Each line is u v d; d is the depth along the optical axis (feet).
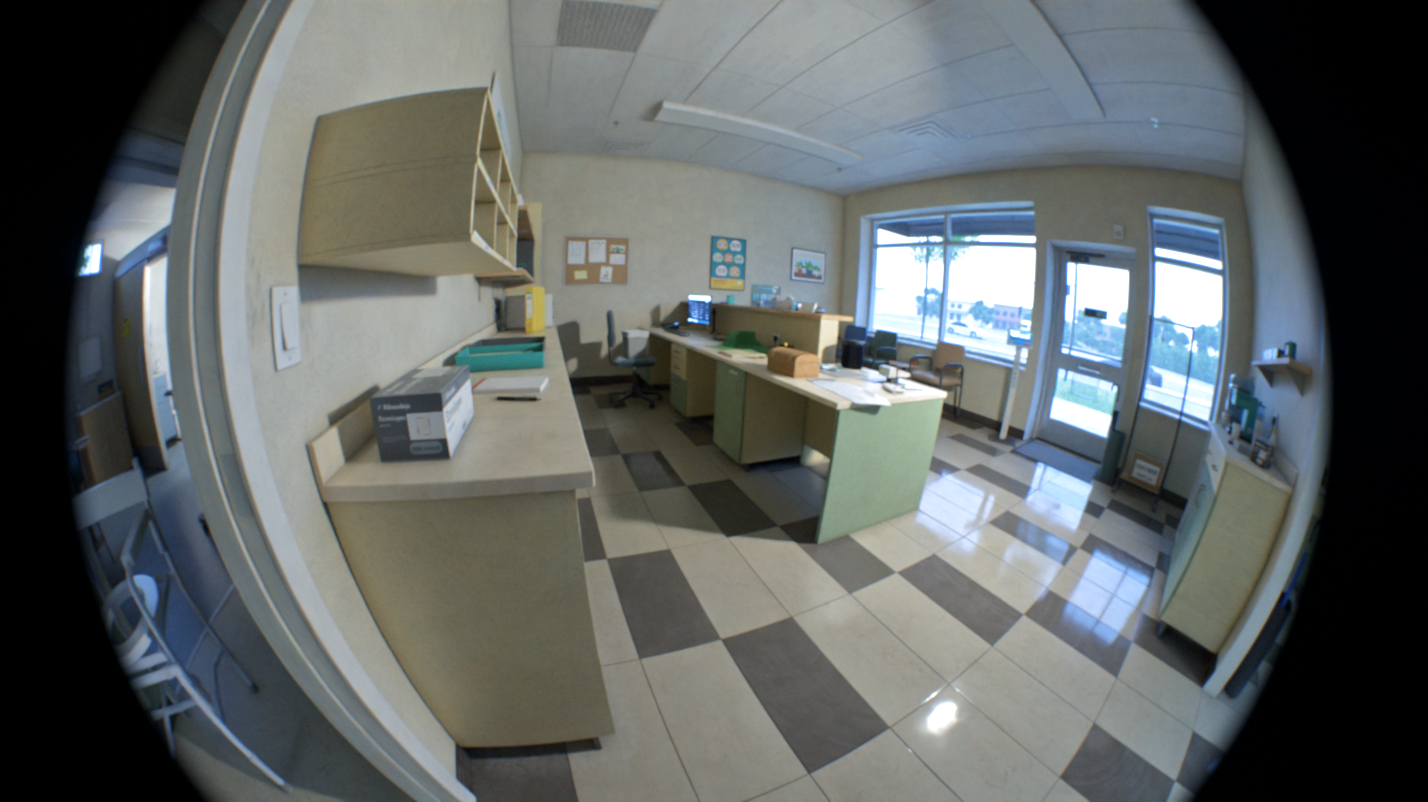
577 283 15.192
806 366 7.045
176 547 2.059
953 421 13.022
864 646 3.898
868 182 15.612
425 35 1.831
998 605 4.115
